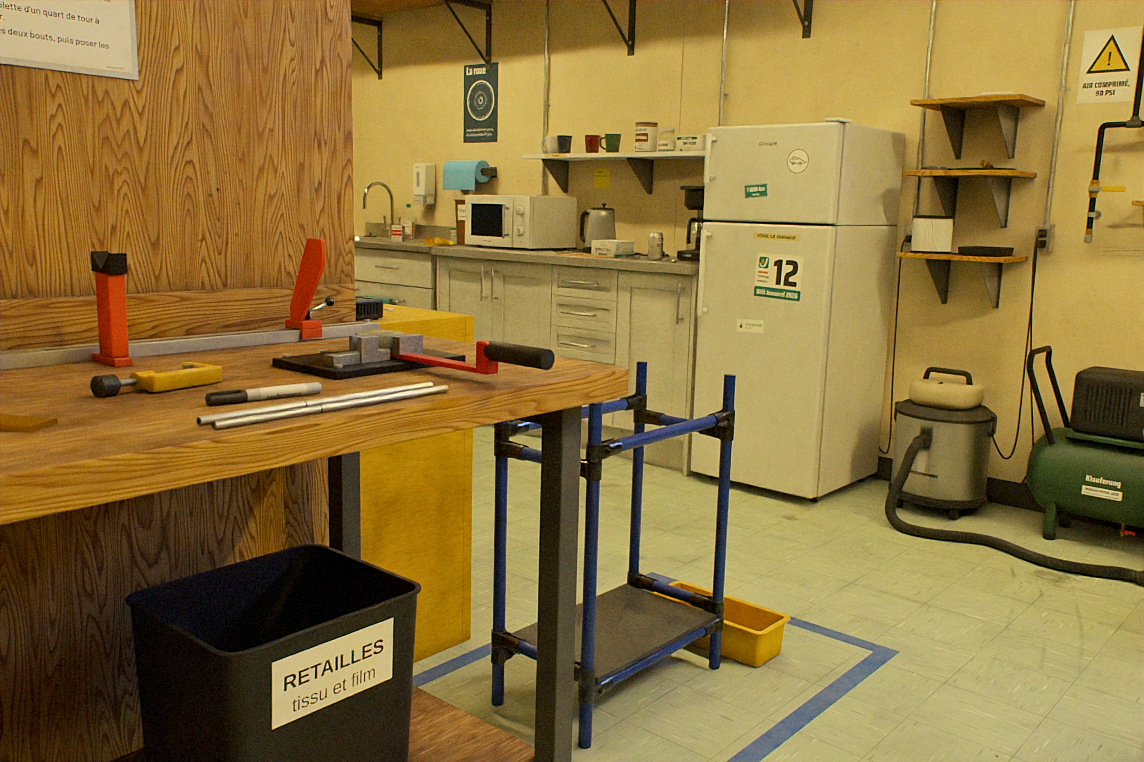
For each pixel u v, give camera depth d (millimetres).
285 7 1781
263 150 1784
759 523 3614
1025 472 3877
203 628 1612
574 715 2215
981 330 3925
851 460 4028
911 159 4030
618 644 2237
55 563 1604
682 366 4165
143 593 1529
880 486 4155
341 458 1877
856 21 4117
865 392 4043
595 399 1464
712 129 3897
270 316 1807
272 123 1791
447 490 2451
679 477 4204
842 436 3933
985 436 3689
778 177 3732
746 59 4466
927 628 2740
